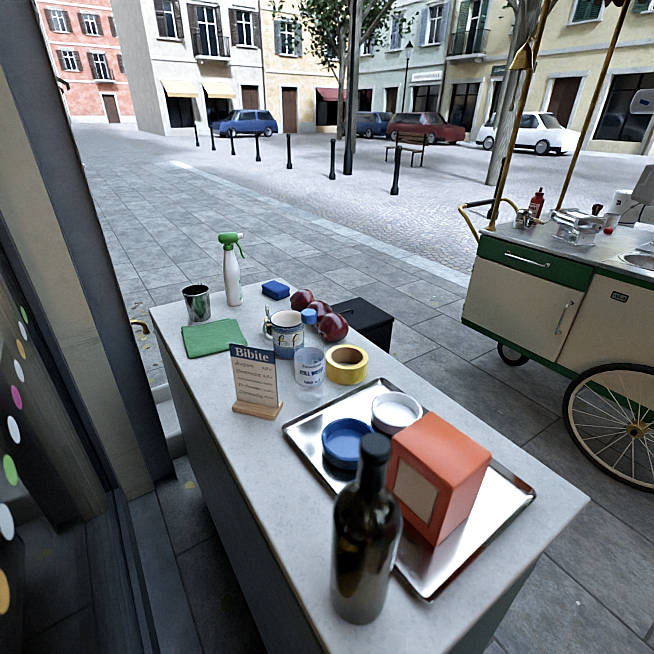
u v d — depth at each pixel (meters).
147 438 1.535
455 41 20.045
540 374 2.362
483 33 18.919
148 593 1.273
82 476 1.675
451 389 2.226
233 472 0.661
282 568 0.531
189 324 1.099
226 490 0.810
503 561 0.526
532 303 1.823
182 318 1.130
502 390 2.223
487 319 2.068
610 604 1.258
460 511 0.536
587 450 1.753
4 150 0.891
